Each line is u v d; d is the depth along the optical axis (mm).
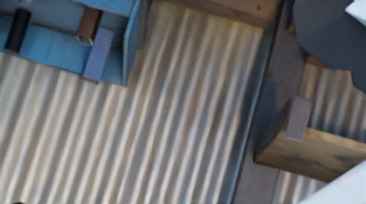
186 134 2569
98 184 2522
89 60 2304
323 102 2620
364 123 2612
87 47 2437
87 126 2560
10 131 2529
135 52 2388
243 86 2608
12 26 2342
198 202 2531
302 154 2095
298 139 1895
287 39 2429
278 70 2406
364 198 76
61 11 2282
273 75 2402
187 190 2524
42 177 2514
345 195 79
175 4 2668
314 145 1977
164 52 2628
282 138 1994
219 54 2636
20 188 2492
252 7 2562
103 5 2019
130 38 2058
